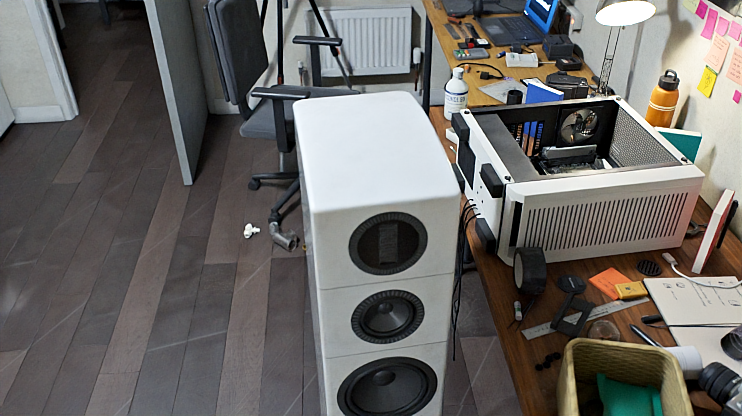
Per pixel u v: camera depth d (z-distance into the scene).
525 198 1.384
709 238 1.416
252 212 2.962
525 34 2.672
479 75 2.380
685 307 1.374
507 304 1.399
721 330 1.318
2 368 2.227
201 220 2.916
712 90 1.677
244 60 2.669
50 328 2.379
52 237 2.825
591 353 1.165
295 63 3.626
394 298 1.148
